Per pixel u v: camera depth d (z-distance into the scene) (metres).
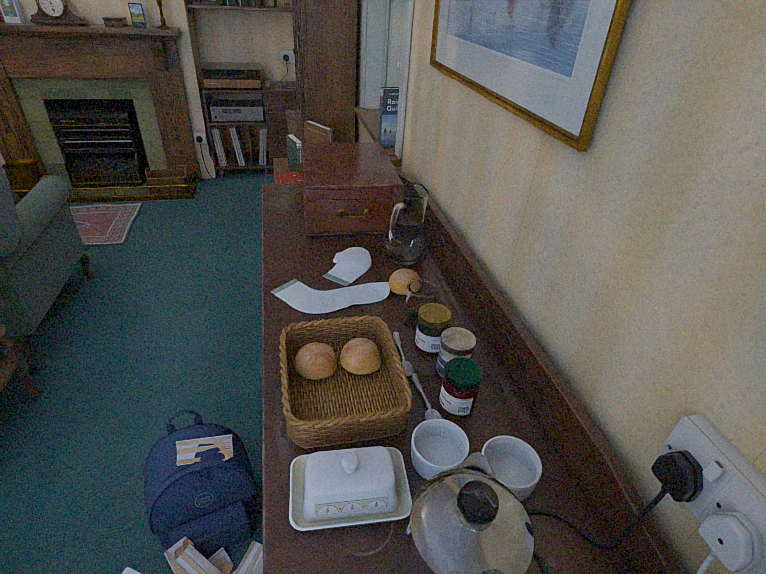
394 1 1.997
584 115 0.653
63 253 2.292
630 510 0.586
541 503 0.667
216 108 3.655
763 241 0.444
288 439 0.735
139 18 3.106
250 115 3.740
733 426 0.490
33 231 2.000
